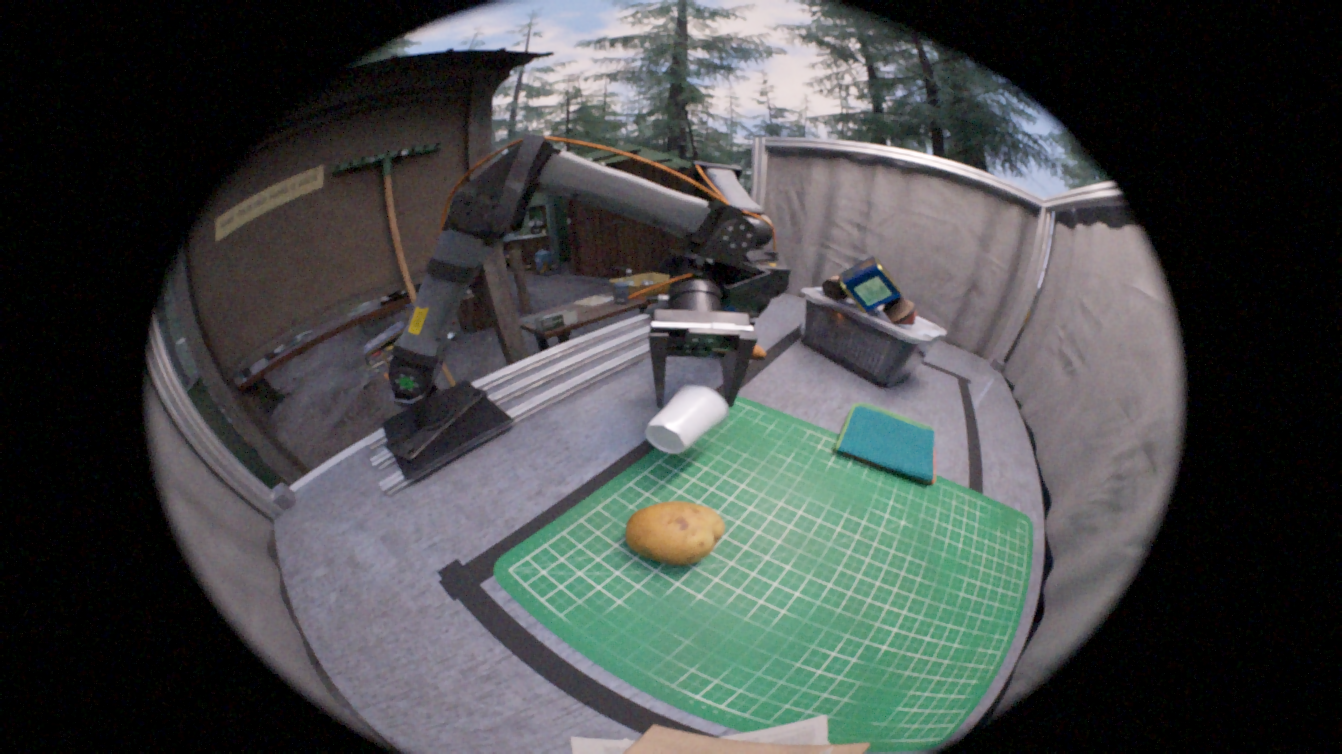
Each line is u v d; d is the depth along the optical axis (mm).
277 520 194
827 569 242
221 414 368
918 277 724
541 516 306
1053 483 242
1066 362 288
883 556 244
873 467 357
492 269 1096
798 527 291
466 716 72
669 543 225
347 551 209
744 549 273
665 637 191
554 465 373
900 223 658
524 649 168
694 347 340
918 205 569
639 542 237
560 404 482
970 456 355
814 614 200
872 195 641
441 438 371
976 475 320
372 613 150
